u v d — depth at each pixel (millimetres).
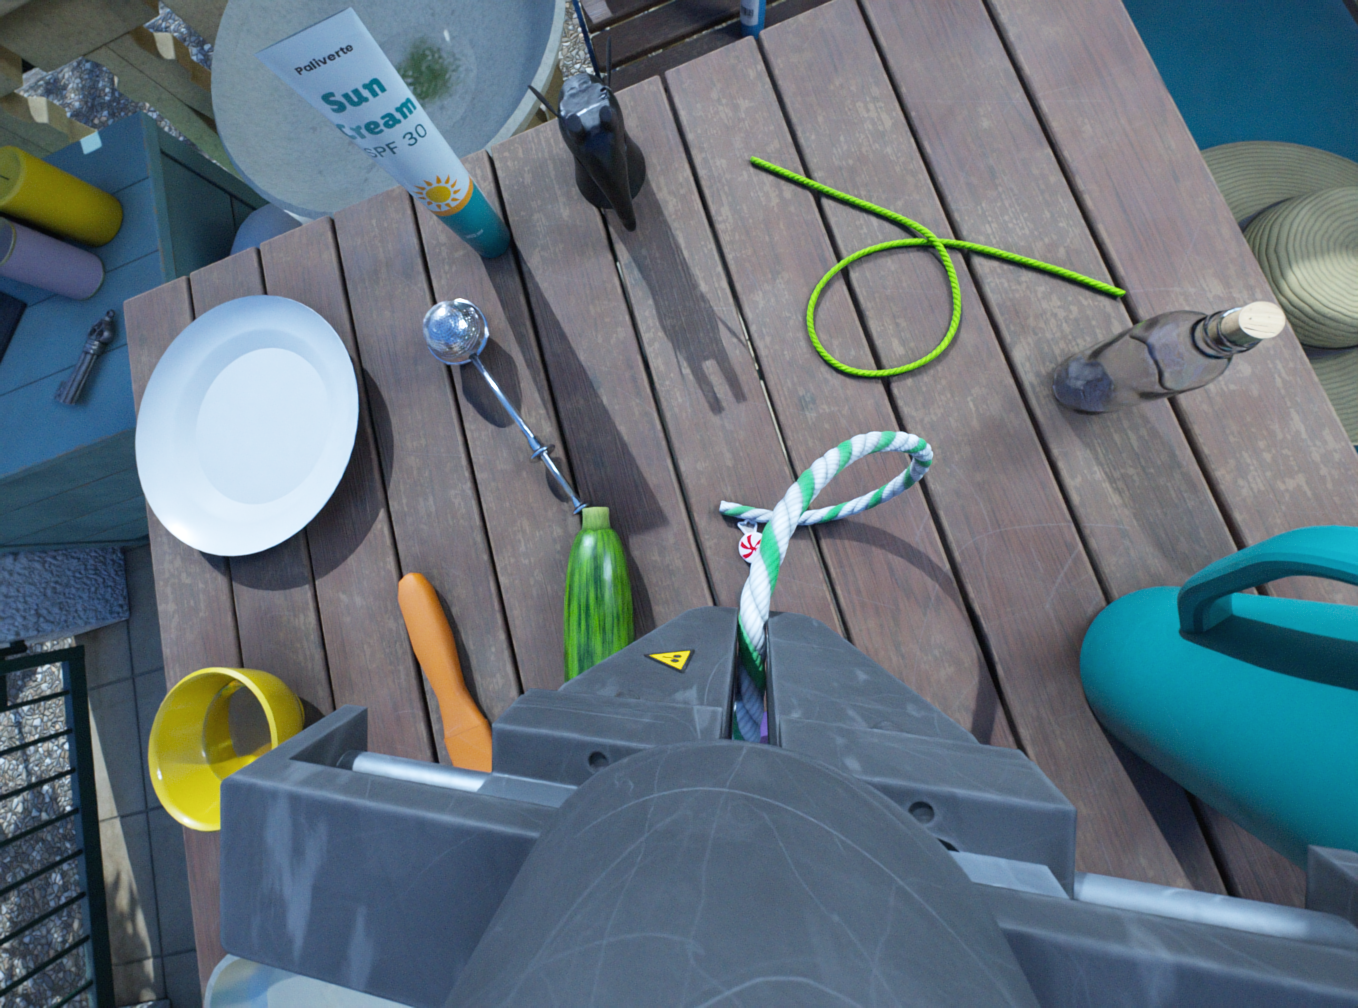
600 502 330
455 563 344
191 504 371
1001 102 313
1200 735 194
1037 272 298
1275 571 156
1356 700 150
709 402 325
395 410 366
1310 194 528
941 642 285
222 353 387
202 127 843
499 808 62
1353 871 55
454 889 60
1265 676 176
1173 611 232
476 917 60
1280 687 170
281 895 66
